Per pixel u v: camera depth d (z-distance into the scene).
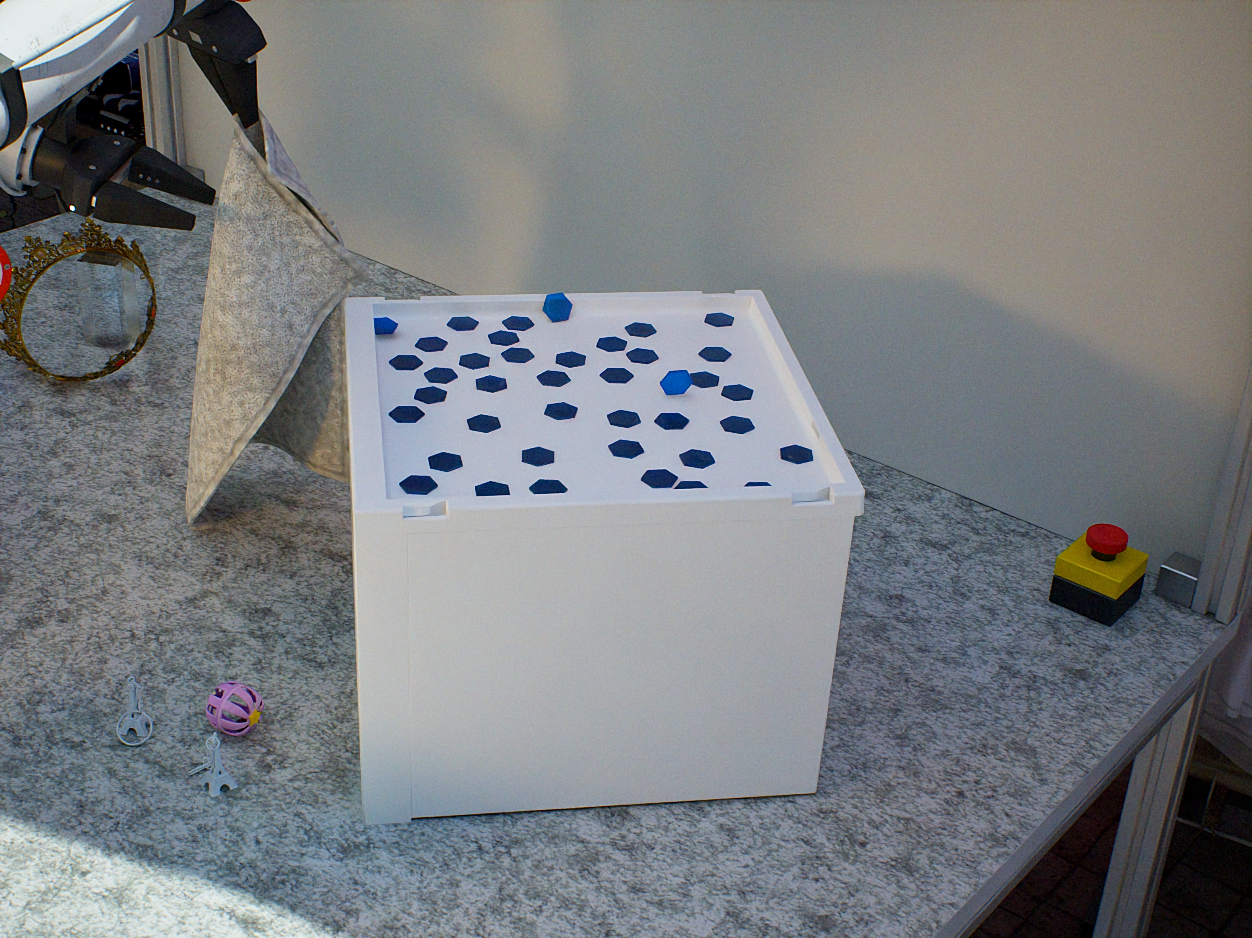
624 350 1.637
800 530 1.413
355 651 1.699
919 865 1.480
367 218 2.458
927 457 2.012
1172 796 1.914
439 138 2.314
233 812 1.497
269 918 1.394
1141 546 1.880
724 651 1.459
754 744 1.510
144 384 2.139
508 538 1.377
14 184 1.673
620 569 1.406
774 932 1.406
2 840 1.455
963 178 1.854
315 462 1.891
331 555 1.839
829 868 1.472
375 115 2.374
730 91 1.999
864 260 1.969
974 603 1.818
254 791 1.521
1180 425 1.801
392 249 2.449
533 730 1.469
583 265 2.236
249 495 1.933
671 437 1.500
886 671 1.710
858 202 1.946
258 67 2.487
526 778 1.492
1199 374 1.768
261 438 1.941
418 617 1.400
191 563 1.815
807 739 1.516
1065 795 1.565
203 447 1.811
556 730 1.473
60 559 1.810
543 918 1.408
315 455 1.886
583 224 2.211
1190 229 1.720
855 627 1.771
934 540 1.918
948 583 1.847
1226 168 1.676
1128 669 1.732
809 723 1.508
